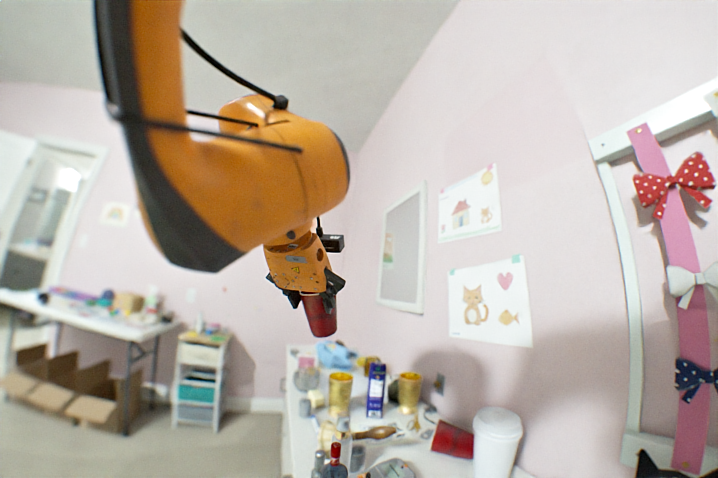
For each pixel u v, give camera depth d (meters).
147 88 0.063
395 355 0.880
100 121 1.283
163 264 1.393
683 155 0.182
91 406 0.593
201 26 0.989
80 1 0.538
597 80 0.313
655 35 0.191
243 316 1.585
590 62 0.323
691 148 0.170
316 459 0.278
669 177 0.183
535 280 0.415
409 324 0.839
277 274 0.326
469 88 0.742
